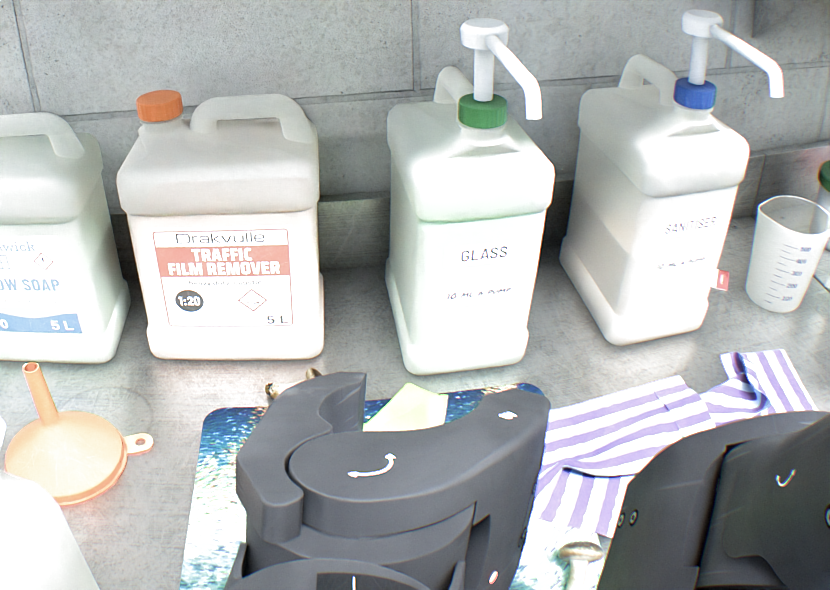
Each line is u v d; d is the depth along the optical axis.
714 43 0.677
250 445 0.178
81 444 0.544
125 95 0.787
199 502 0.508
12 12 0.763
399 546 0.137
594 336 0.613
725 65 0.685
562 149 0.754
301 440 0.180
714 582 0.136
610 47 0.700
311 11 0.728
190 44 0.756
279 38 0.743
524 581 0.373
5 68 0.790
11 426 0.617
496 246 0.555
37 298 0.676
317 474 0.159
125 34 0.760
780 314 0.547
